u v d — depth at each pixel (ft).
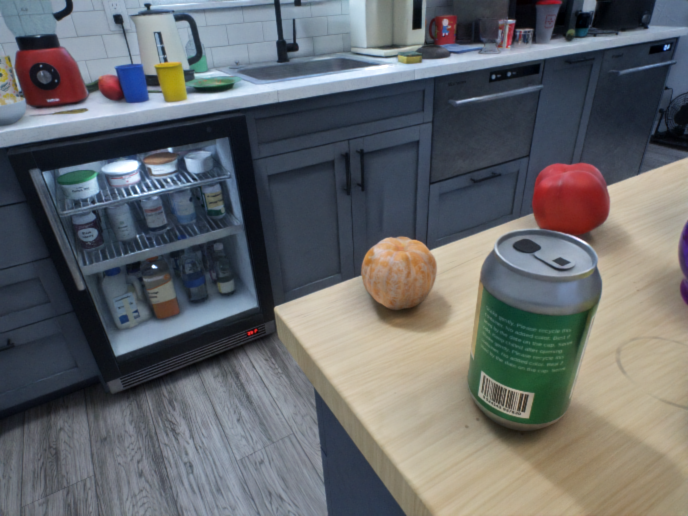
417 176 6.110
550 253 0.856
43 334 4.499
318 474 4.195
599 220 1.596
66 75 4.246
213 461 4.364
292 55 6.563
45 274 4.277
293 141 4.979
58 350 4.667
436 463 0.929
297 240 5.584
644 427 0.979
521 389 0.896
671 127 12.646
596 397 1.054
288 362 5.477
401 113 5.570
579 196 1.556
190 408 4.938
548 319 0.802
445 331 1.279
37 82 4.137
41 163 3.696
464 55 5.985
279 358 5.544
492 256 0.879
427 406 1.055
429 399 1.073
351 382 1.131
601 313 1.314
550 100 6.824
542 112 6.807
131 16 4.859
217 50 6.037
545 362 0.851
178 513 3.941
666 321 1.270
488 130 6.399
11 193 3.873
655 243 1.636
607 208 1.598
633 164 8.720
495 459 0.931
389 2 6.253
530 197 7.530
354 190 5.668
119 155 3.960
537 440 0.964
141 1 5.399
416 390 1.098
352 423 1.086
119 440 4.624
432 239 6.760
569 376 0.887
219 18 5.890
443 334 1.268
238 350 5.703
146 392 5.169
